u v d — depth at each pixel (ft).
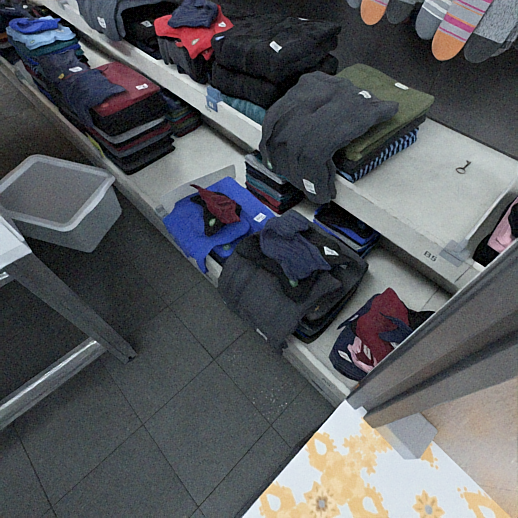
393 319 2.288
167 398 3.535
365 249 3.170
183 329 3.999
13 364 3.701
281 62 2.564
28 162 4.635
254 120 3.033
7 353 3.772
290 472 1.037
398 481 1.031
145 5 3.975
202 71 3.310
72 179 4.557
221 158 4.263
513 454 0.803
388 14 2.478
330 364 2.728
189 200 3.427
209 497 3.044
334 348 2.528
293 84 2.841
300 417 3.462
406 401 0.803
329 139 2.172
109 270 4.468
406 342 0.808
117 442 3.282
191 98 3.337
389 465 1.055
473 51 2.079
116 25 3.417
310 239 2.629
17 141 6.066
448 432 0.987
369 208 2.385
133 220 5.008
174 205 3.552
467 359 0.577
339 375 2.677
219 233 3.076
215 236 3.056
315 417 3.466
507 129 2.839
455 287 3.075
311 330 2.634
